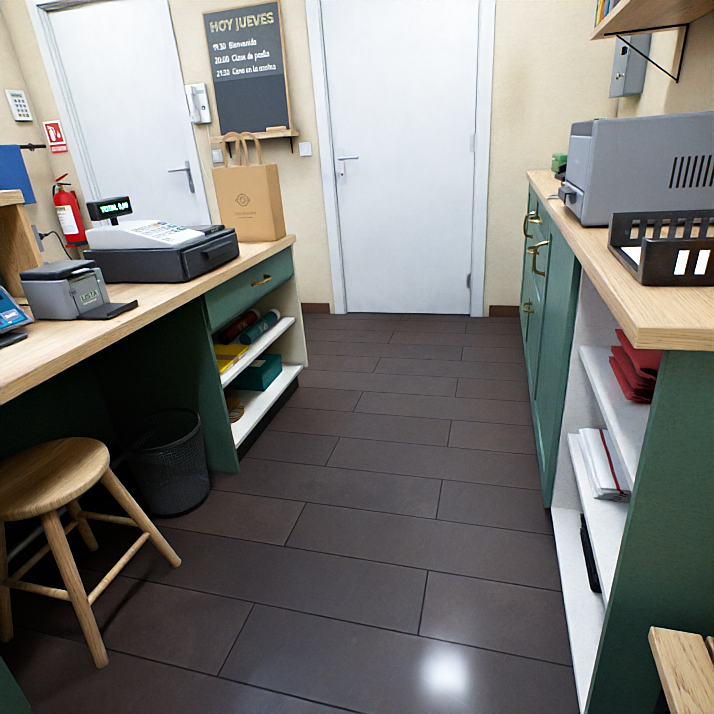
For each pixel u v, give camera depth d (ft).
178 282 4.807
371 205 9.965
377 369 8.310
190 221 11.359
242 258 5.653
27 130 10.908
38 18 10.037
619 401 3.012
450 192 9.451
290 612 4.090
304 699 3.440
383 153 9.468
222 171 6.312
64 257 12.009
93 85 10.557
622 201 3.337
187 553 4.782
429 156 9.272
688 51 5.201
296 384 7.846
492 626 3.843
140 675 3.688
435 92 8.783
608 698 2.714
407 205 9.774
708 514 2.068
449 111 8.855
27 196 10.593
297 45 9.015
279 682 3.561
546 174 7.706
